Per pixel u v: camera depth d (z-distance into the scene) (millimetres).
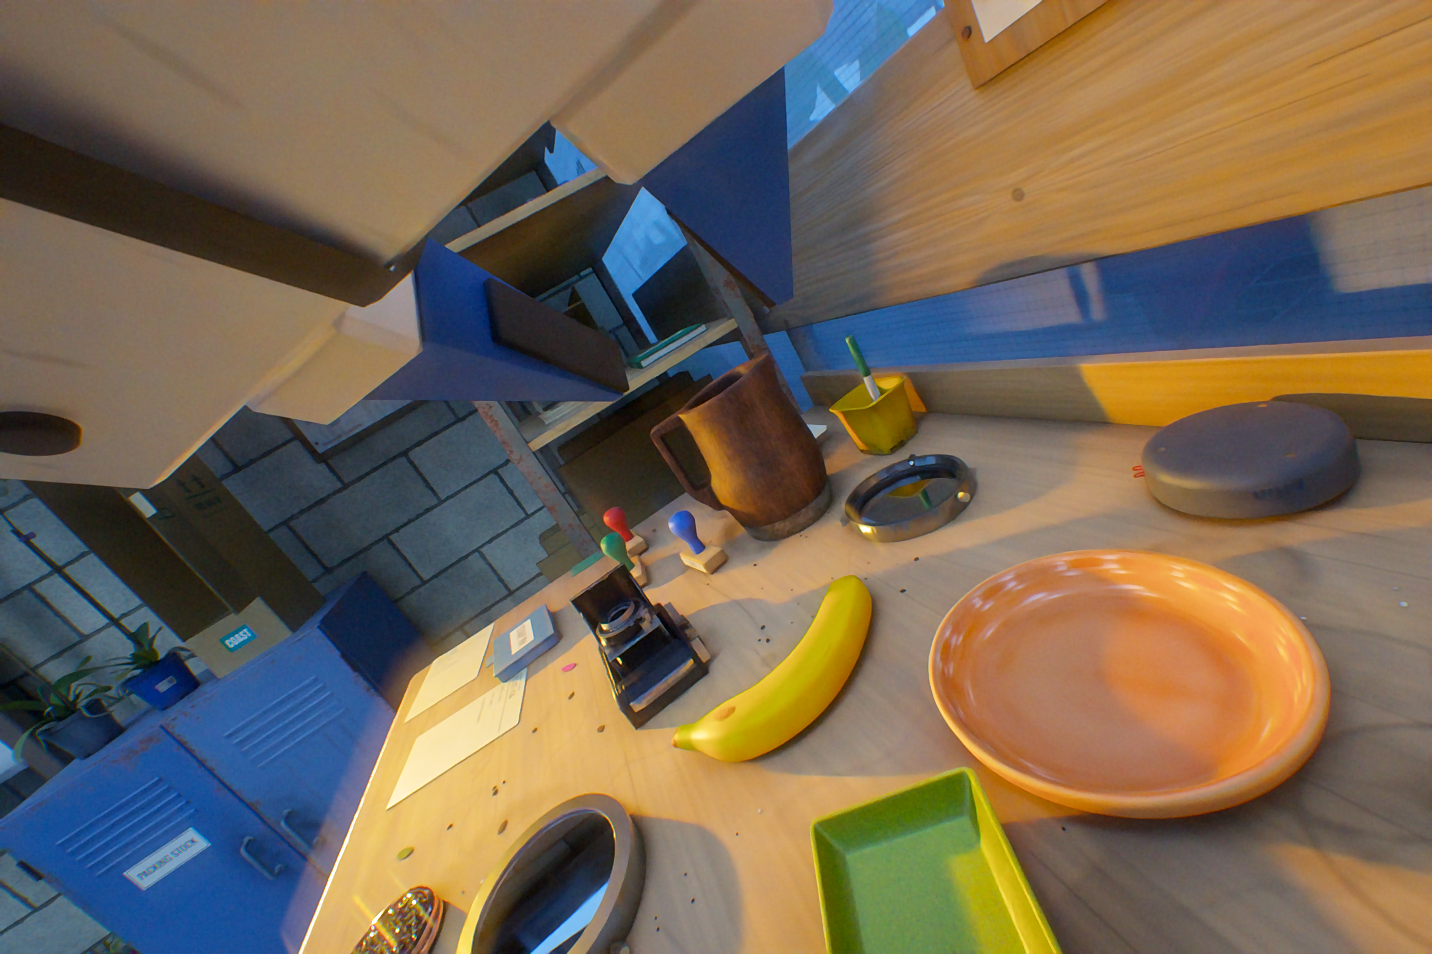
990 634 333
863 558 488
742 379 547
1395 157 291
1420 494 284
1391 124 286
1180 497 335
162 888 1289
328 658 1337
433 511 1811
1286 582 280
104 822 1238
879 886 249
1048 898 220
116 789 1237
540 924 310
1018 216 492
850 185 652
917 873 246
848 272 750
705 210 66
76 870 1233
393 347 68
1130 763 238
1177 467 335
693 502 849
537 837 370
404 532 1792
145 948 1294
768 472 558
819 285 829
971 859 240
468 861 409
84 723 1328
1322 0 282
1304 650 224
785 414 570
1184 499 333
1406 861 181
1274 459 303
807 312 905
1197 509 329
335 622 1398
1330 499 297
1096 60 378
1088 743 253
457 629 1882
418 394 85
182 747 1267
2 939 1596
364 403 1700
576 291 1321
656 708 444
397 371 77
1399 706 216
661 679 442
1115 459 430
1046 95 417
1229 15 313
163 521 1154
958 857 243
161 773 1260
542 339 91
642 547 766
